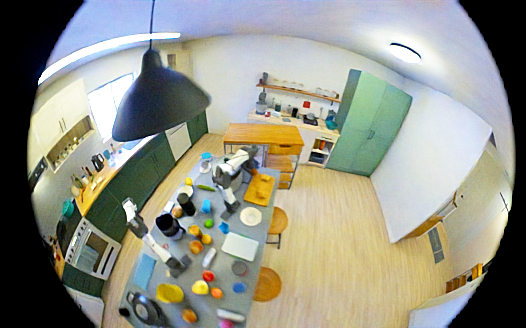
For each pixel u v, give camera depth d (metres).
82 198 0.557
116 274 0.626
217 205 1.065
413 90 1.521
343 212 2.126
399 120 1.855
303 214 2.069
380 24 0.457
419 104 1.417
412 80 1.494
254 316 0.880
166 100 0.264
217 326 0.363
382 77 1.917
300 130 2.435
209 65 2.428
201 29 1.312
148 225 1.464
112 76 0.920
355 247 1.621
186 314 0.349
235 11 0.790
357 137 2.301
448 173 0.807
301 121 2.525
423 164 1.334
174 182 2.196
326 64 2.099
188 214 0.915
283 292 1.158
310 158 2.977
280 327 0.774
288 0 0.544
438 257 0.962
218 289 0.558
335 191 2.484
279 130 1.997
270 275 0.883
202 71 2.525
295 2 0.562
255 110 2.697
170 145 2.211
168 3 0.350
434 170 1.085
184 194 0.901
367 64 1.869
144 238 0.487
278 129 2.017
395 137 2.141
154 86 0.241
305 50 2.016
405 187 1.674
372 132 2.154
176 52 1.814
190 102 0.317
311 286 1.217
